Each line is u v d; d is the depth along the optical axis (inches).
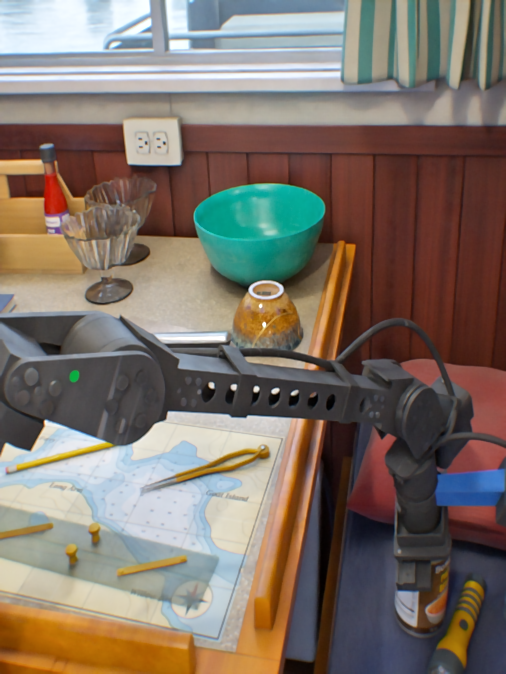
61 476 33.71
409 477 32.99
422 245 53.31
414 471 33.04
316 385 27.60
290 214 52.07
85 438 35.98
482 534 41.99
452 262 53.29
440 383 34.89
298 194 51.51
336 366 29.60
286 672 61.15
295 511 30.85
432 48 45.28
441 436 33.01
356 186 52.73
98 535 30.01
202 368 24.09
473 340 55.26
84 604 27.49
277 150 52.78
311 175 53.17
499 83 47.91
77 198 52.95
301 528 30.12
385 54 46.58
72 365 19.74
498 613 39.43
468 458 42.72
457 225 52.17
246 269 45.57
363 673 37.28
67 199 52.92
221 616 26.67
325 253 52.50
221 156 54.17
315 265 50.93
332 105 50.90
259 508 31.21
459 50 42.83
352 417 29.53
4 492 33.02
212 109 52.94
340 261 48.14
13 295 47.99
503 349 54.98
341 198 53.32
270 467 33.37
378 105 50.20
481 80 42.85
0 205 53.88
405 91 49.44
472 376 49.52
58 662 25.49
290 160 53.10
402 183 51.90
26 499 32.54
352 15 44.66
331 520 61.04
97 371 20.29
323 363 29.52
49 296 49.32
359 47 45.55
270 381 25.99
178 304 47.25
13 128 56.84
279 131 52.21
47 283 51.03
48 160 50.10
